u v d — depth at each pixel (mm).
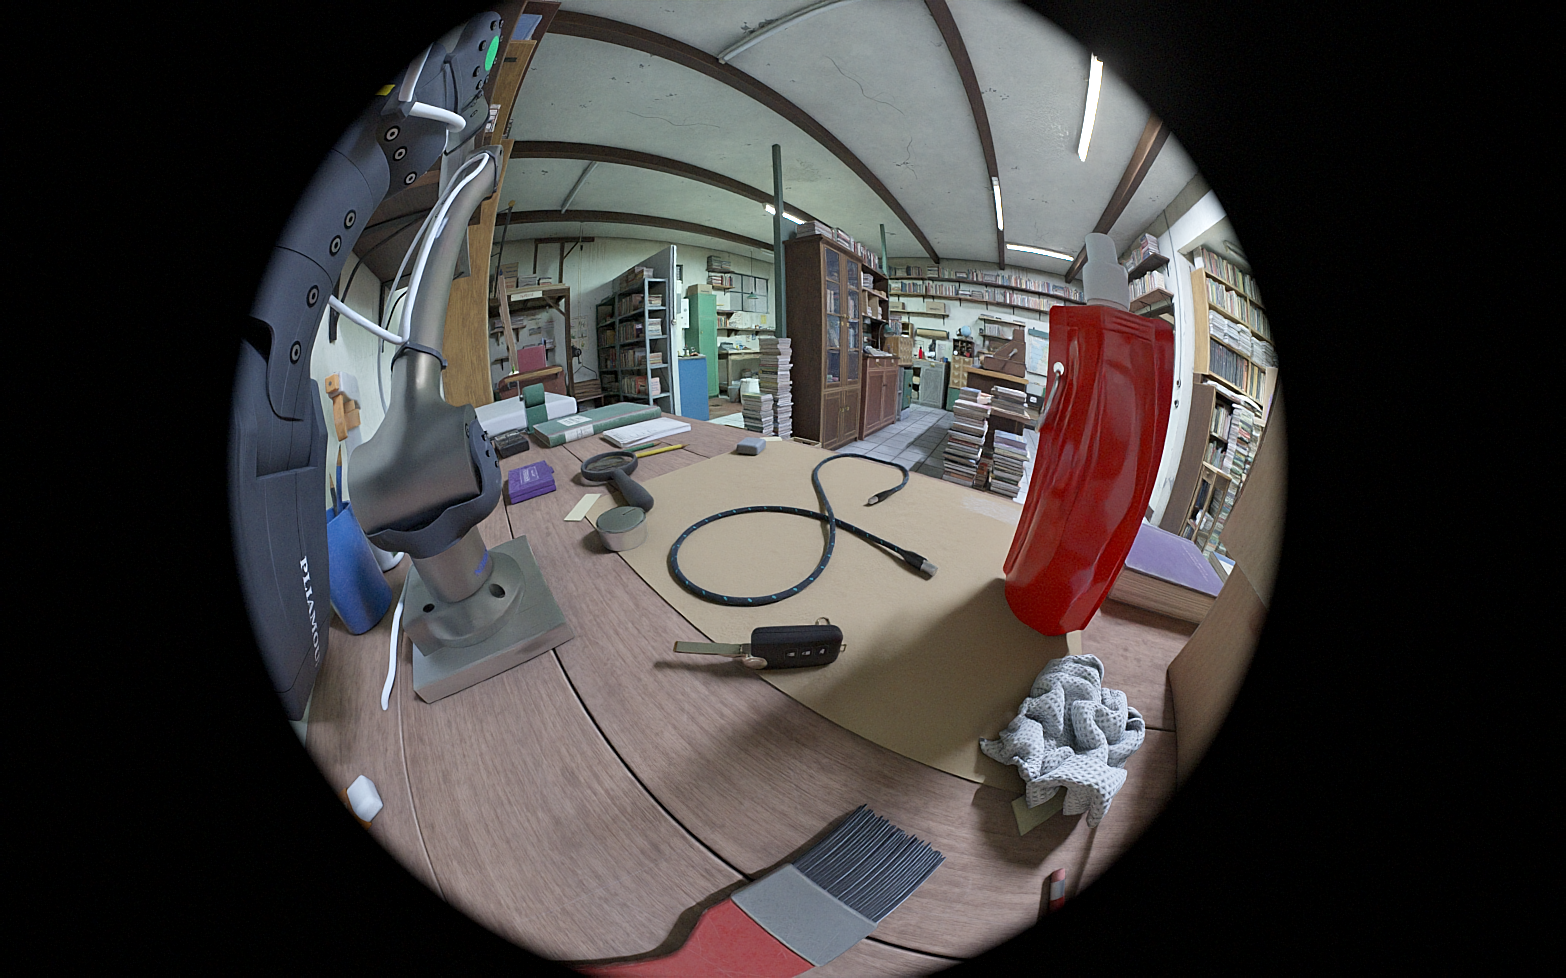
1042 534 146
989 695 109
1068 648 111
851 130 1501
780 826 67
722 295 6103
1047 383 147
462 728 70
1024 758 55
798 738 113
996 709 98
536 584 184
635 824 60
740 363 7011
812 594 214
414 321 98
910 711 116
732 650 153
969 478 1466
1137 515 78
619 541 256
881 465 447
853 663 154
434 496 108
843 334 2668
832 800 77
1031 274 3471
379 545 80
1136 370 68
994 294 4103
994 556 226
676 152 1906
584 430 615
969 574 212
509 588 159
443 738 55
